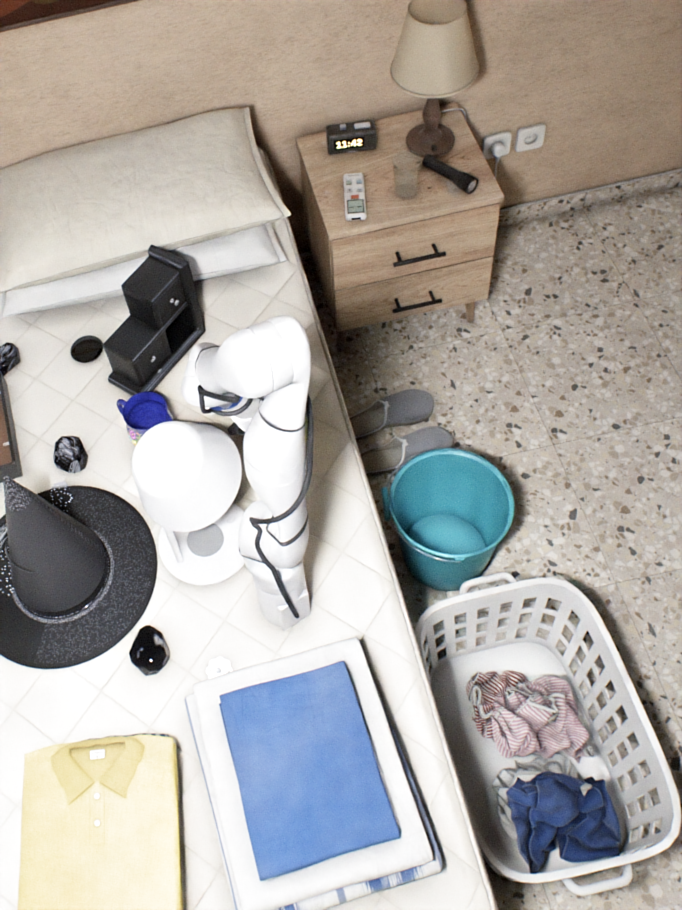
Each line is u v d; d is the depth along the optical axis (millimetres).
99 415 2144
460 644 2303
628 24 2545
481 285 2658
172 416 2114
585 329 2783
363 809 1458
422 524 2494
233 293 2297
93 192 2196
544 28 2512
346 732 1528
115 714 1746
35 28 2282
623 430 2574
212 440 1659
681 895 1940
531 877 1768
